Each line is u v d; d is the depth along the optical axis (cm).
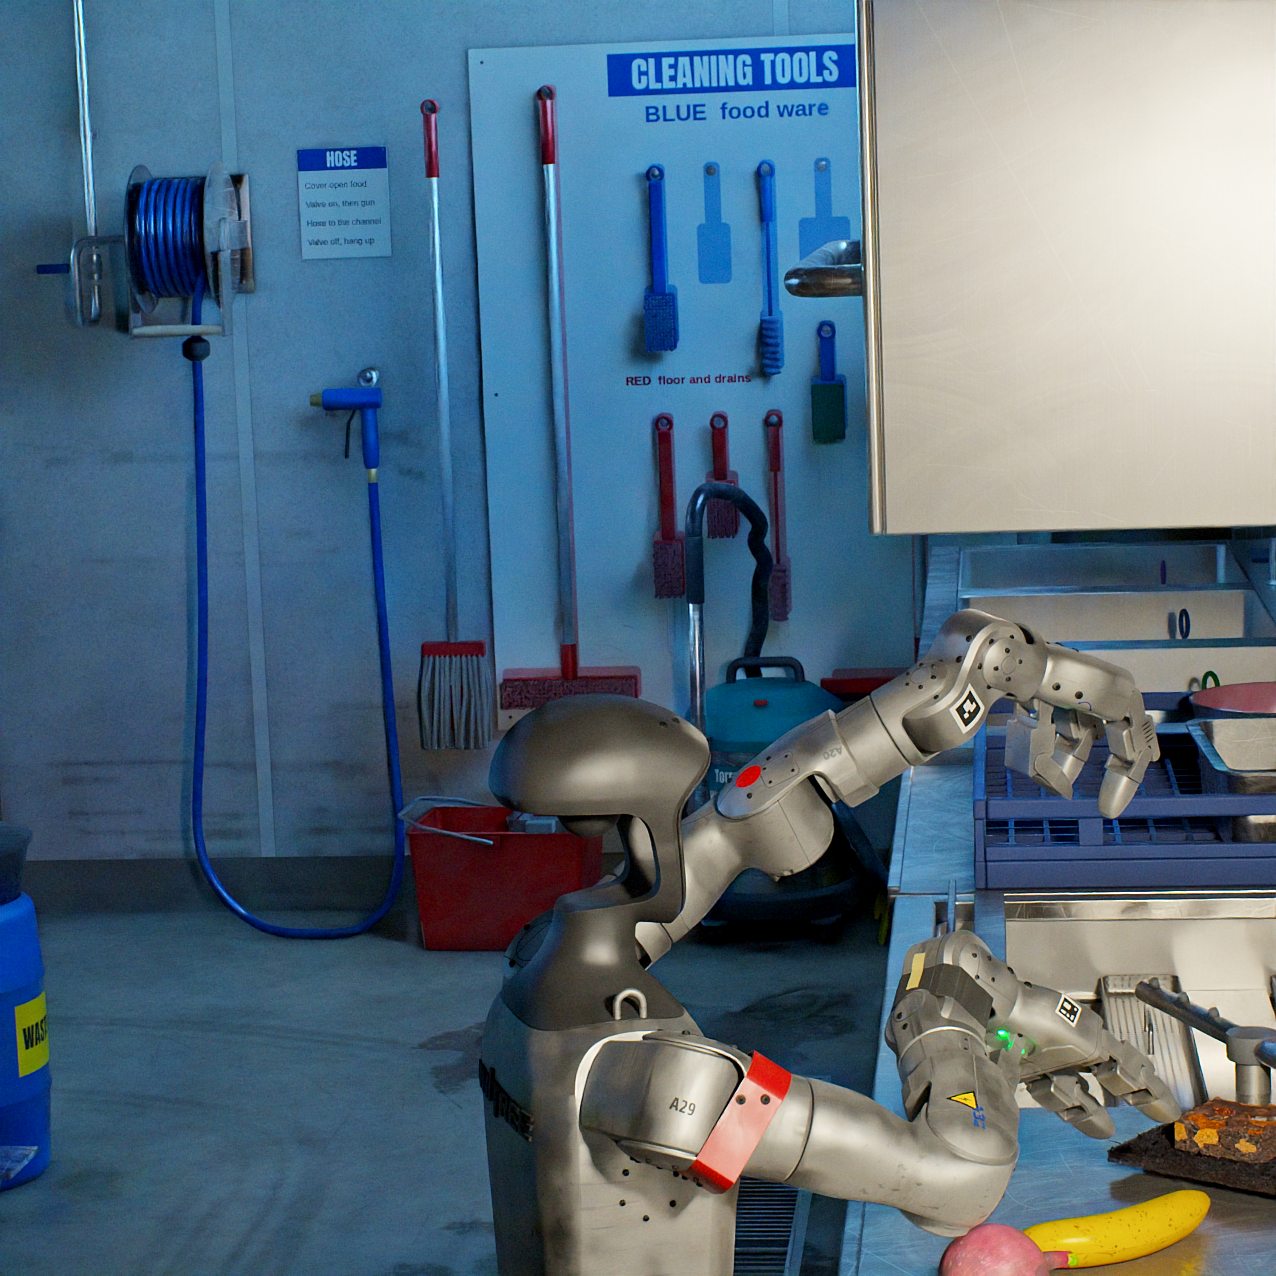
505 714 725.2
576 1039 202.3
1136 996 313.9
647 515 715.1
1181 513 249.2
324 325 717.7
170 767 736.6
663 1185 202.9
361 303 716.1
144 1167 549.4
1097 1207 234.6
